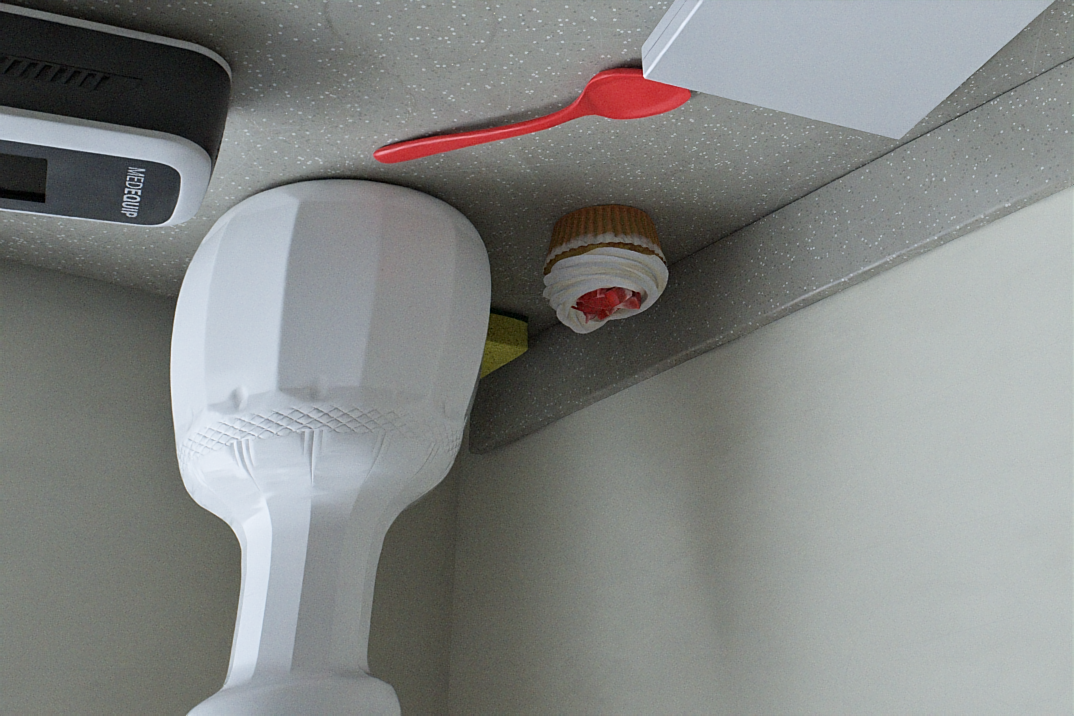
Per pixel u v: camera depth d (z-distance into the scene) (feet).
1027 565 1.319
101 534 1.532
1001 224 1.551
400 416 1.339
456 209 1.582
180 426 1.319
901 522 1.452
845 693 1.399
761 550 1.577
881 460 1.512
